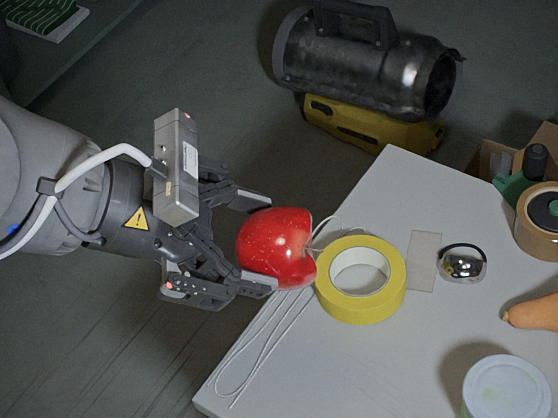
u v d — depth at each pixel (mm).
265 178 2428
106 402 2045
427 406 1037
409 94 2143
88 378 2092
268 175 2434
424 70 2116
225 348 2099
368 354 1091
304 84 2328
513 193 1221
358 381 1069
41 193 604
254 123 2570
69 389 2079
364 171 2401
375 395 1055
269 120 2571
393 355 1086
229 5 2939
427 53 2135
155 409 2018
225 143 2533
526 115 2461
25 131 609
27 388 2094
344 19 2317
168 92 2701
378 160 1293
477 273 1127
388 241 1197
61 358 2136
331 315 1126
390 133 2291
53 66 2598
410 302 1131
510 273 1141
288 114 2577
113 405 2038
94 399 2054
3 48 2494
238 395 1073
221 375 1097
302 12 2356
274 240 725
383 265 1147
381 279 1159
